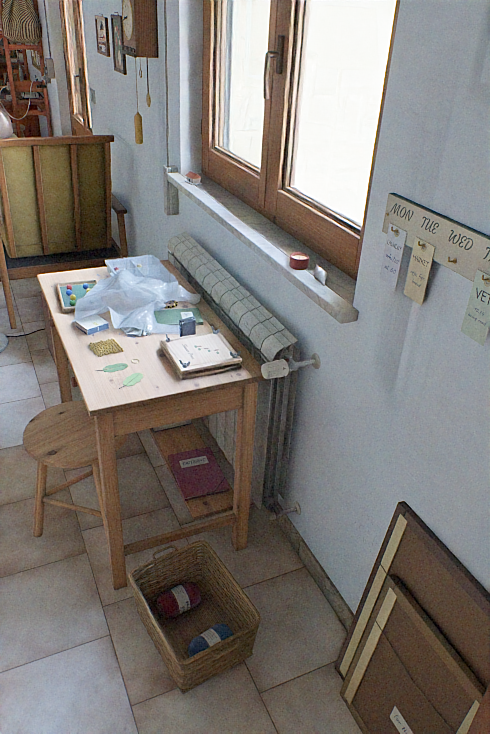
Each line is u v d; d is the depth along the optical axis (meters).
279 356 1.706
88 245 3.429
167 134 2.429
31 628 1.776
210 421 2.317
